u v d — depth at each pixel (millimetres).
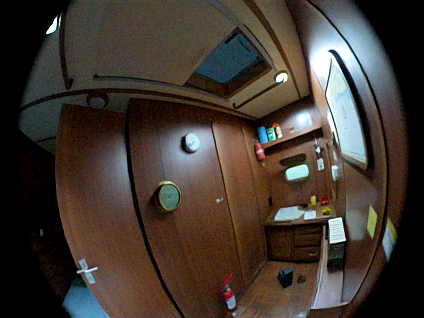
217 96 958
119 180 548
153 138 742
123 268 391
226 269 884
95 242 320
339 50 127
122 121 625
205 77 862
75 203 288
